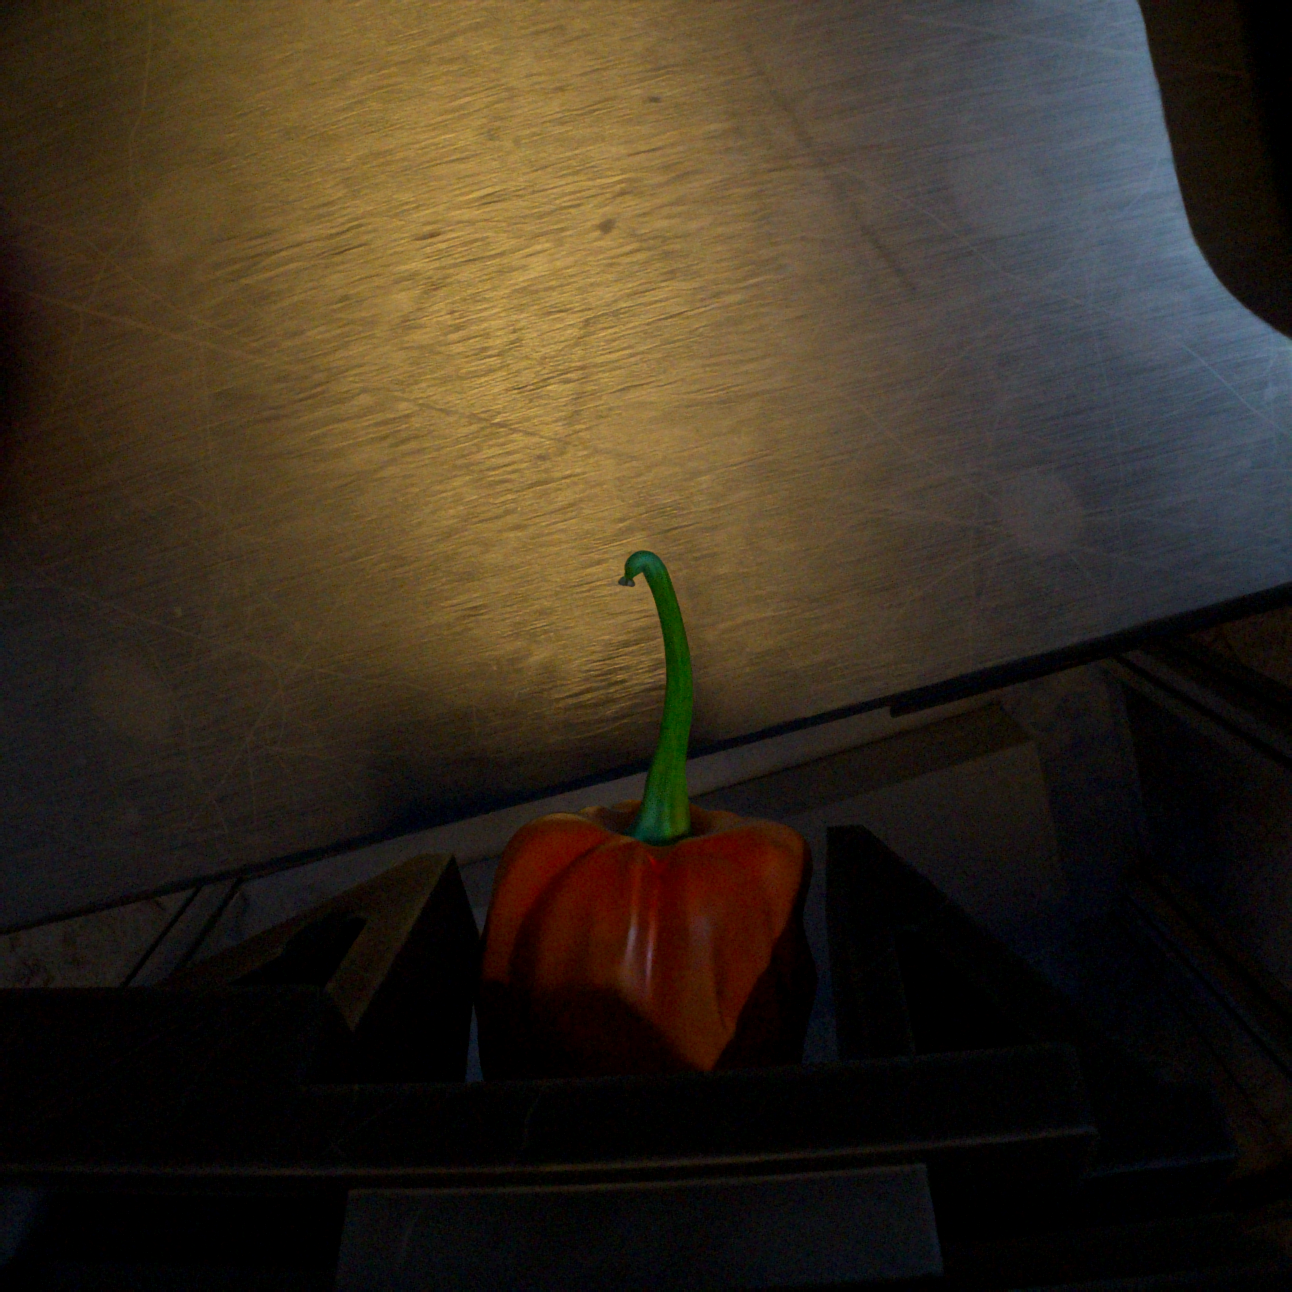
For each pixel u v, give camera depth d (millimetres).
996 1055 76
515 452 177
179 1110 78
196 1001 86
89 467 175
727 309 172
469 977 135
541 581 182
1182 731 1148
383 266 169
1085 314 173
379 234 168
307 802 190
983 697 976
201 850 191
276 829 191
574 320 172
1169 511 181
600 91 164
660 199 168
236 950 108
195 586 180
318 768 188
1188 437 178
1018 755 882
